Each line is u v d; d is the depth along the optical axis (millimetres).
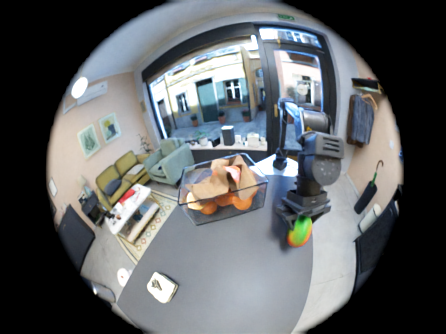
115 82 1019
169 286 152
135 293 108
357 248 330
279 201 388
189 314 99
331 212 905
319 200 163
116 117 1433
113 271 466
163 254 265
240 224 342
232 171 362
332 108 944
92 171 1086
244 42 810
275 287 153
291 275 168
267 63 1005
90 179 1036
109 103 1138
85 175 910
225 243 294
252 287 170
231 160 445
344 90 583
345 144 1038
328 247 604
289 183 453
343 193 1030
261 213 362
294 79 992
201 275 213
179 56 1085
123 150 1816
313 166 122
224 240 303
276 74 1051
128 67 1053
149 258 244
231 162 453
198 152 2007
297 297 102
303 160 161
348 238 526
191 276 209
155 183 2029
